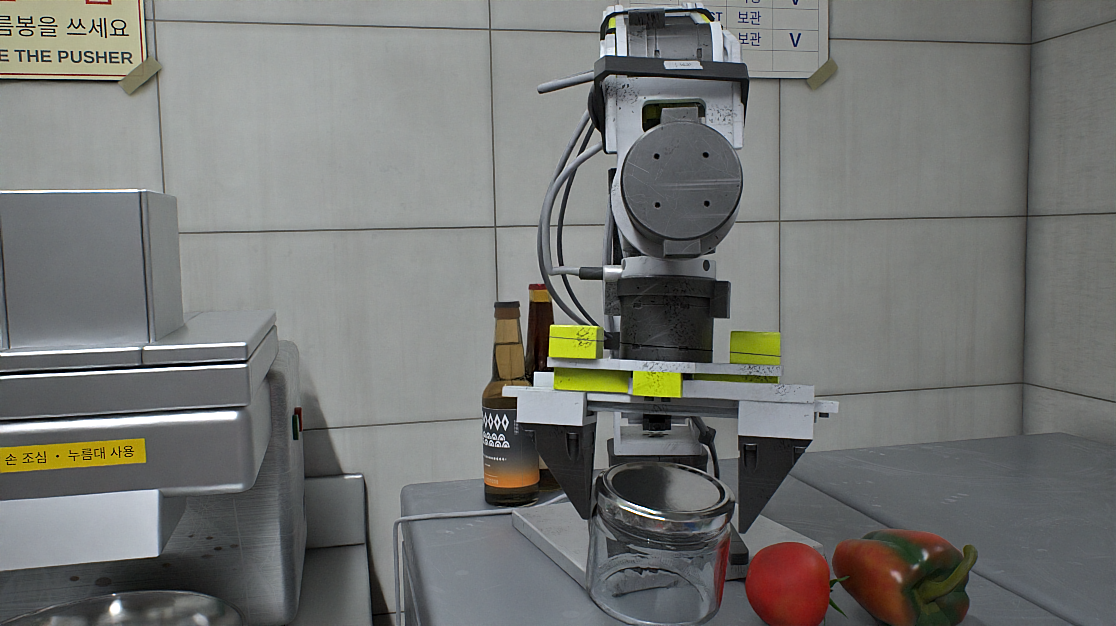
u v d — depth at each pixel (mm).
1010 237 1355
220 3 1092
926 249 1326
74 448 656
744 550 750
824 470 1095
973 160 1331
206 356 670
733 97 510
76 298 676
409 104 1149
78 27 1056
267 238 1125
